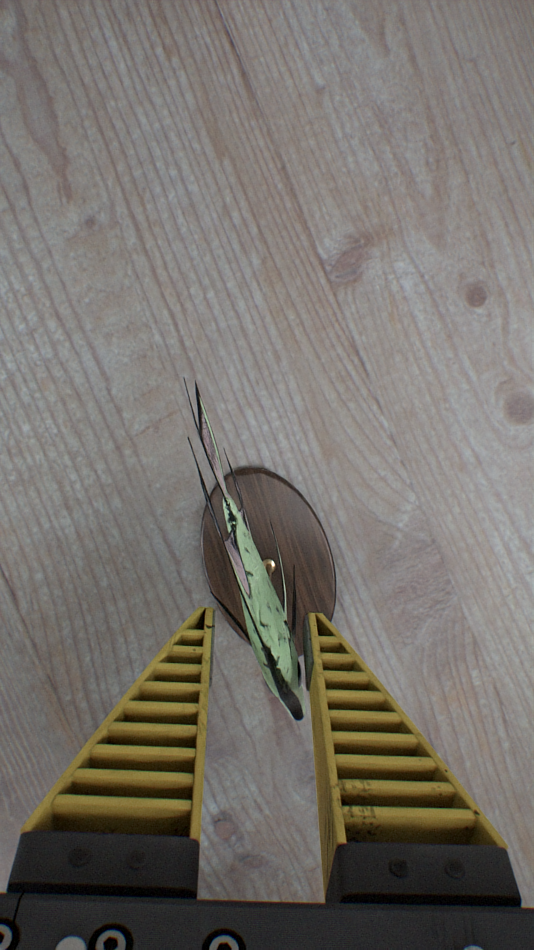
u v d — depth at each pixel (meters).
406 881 0.172
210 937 0.150
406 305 0.334
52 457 0.341
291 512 0.335
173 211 0.332
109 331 0.336
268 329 0.336
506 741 0.350
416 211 0.331
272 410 0.339
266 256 0.333
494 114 0.328
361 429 0.339
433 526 0.342
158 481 0.341
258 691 0.349
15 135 0.330
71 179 0.331
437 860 0.177
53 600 0.346
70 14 0.326
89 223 0.333
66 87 0.328
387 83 0.327
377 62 0.326
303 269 0.334
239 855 0.355
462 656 0.347
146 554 0.344
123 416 0.339
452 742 0.350
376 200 0.331
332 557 0.337
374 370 0.337
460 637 0.346
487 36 0.325
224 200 0.331
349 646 0.244
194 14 0.325
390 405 0.338
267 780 0.352
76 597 0.346
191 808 0.185
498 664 0.347
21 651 0.348
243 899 0.357
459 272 0.333
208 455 0.244
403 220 0.332
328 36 0.326
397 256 0.333
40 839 0.173
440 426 0.338
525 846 0.354
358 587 0.345
